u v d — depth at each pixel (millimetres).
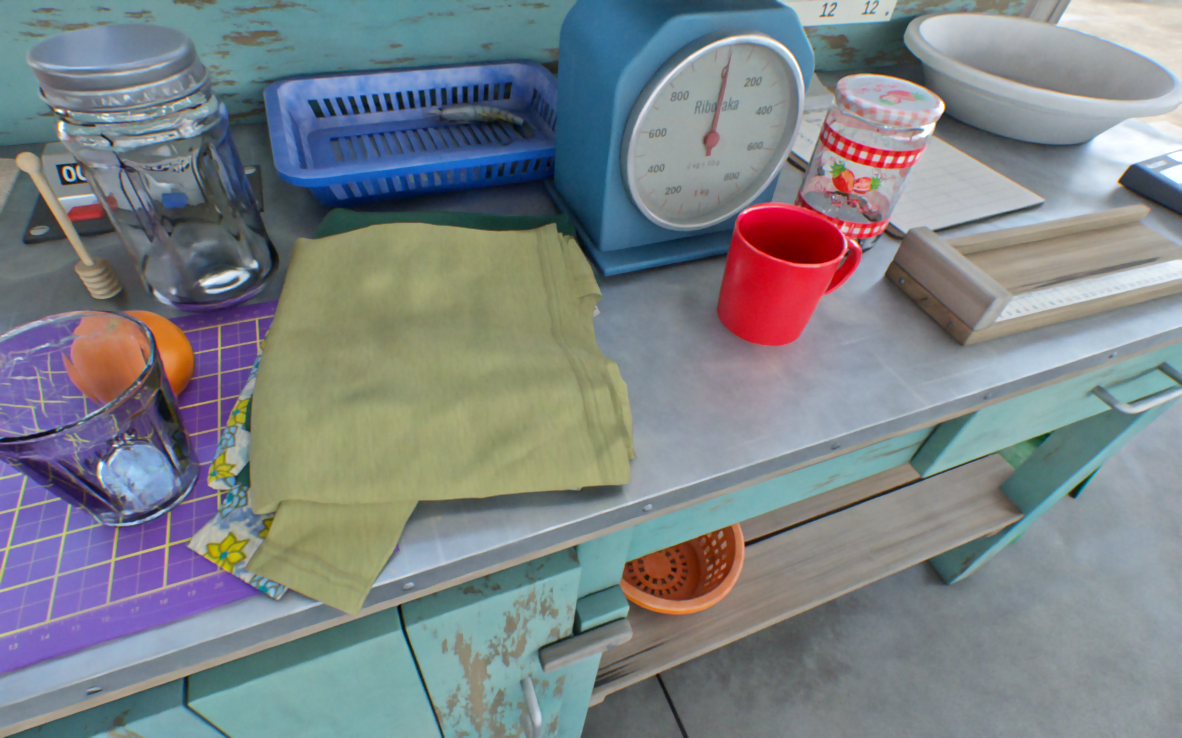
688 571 931
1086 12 4506
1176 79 767
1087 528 1365
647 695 1060
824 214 540
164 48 355
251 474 336
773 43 436
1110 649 1177
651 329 483
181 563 323
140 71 338
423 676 463
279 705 403
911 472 1097
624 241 531
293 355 383
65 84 332
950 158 721
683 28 417
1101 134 821
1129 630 1206
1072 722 1080
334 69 664
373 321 426
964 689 1106
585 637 520
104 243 508
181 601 309
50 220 518
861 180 507
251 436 345
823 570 952
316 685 403
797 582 935
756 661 1113
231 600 312
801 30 453
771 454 405
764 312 453
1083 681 1131
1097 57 865
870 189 510
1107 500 1423
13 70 565
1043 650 1166
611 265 517
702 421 421
